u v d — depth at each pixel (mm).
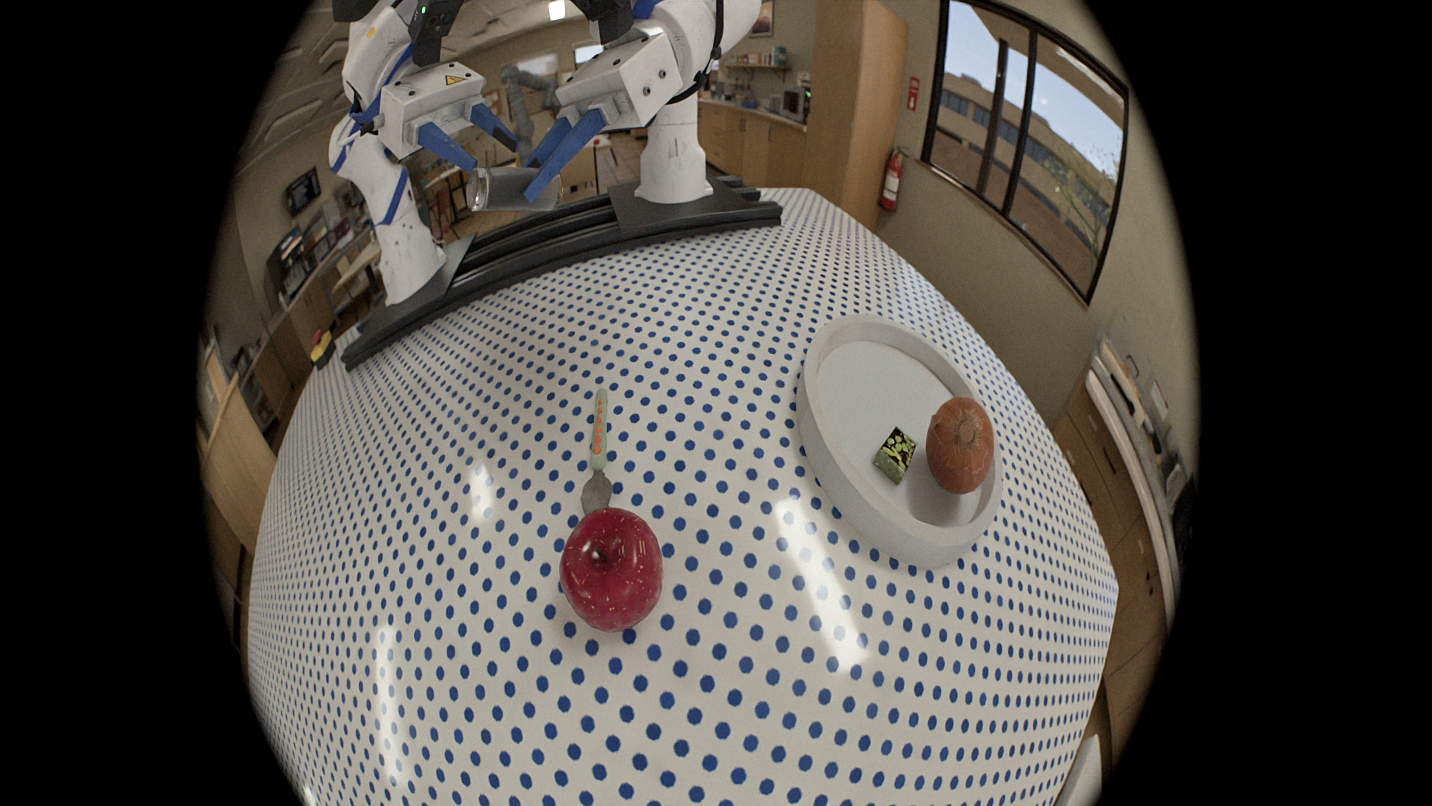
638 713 189
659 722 186
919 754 146
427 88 128
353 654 145
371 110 107
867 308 496
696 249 594
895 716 172
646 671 208
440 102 146
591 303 485
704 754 172
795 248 615
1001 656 172
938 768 133
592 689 196
